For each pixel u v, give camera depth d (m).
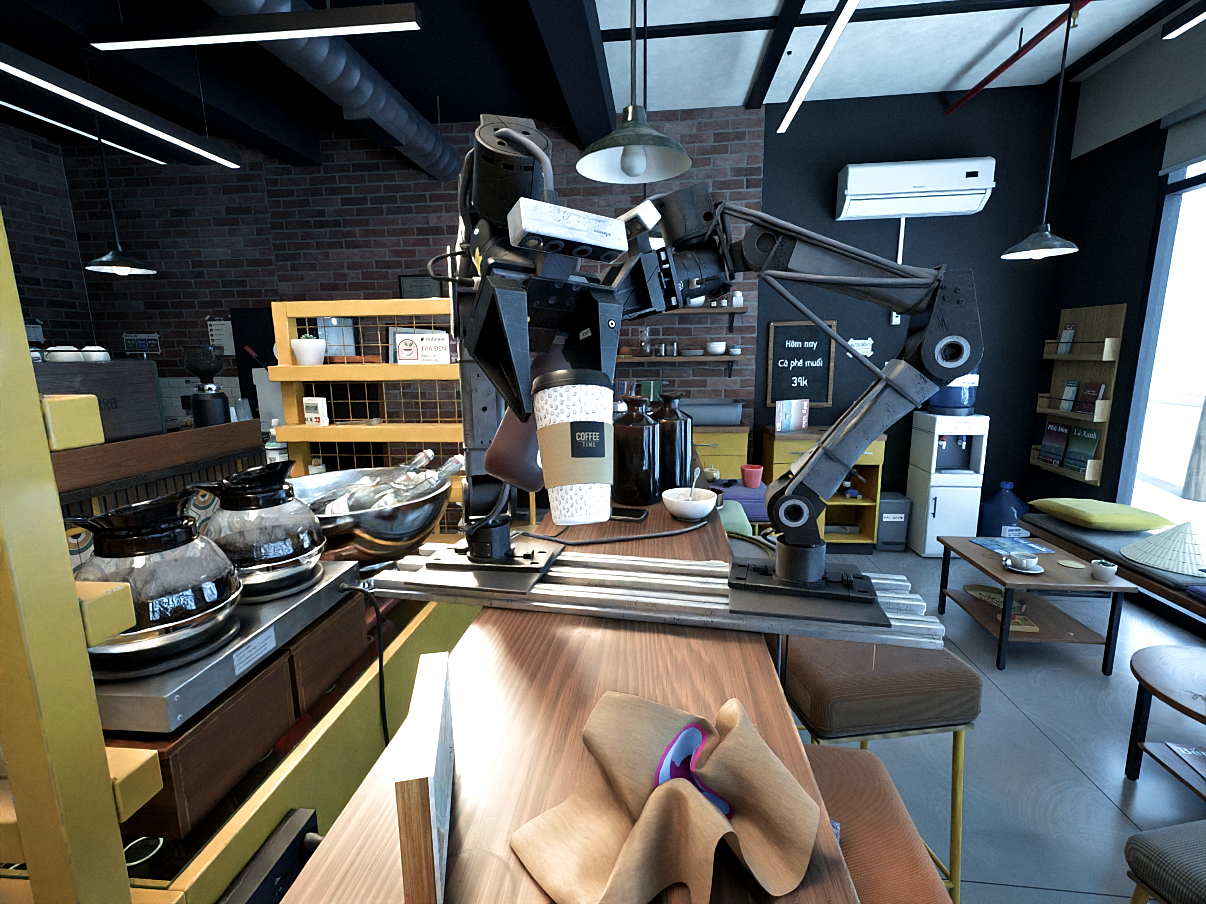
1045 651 2.607
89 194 4.301
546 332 0.478
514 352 0.405
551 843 0.410
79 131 3.278
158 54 2.764
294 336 1.496
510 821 0.440
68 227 4.316
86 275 4.420
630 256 0.693
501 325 0.428
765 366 3.995
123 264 2.599
